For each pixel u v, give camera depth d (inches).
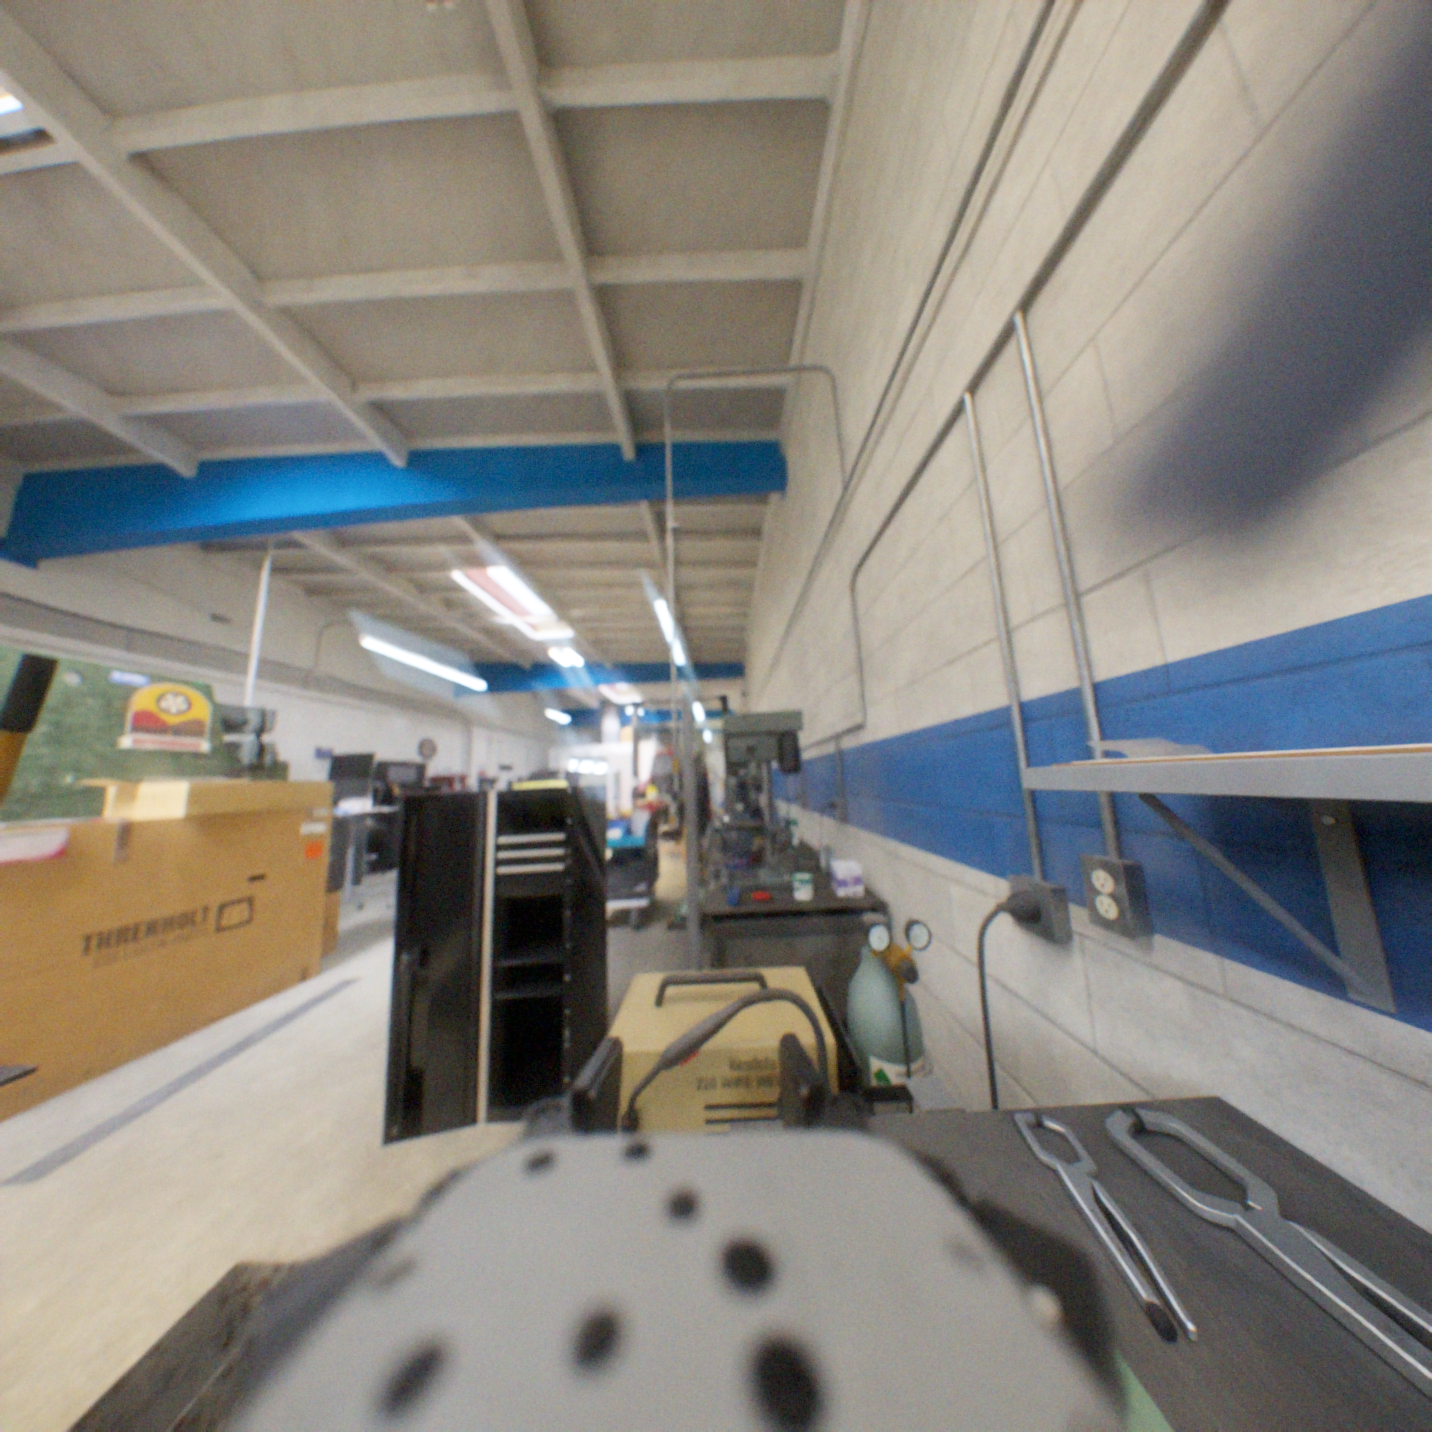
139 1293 38.47
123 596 156.94
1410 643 12.57
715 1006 31.94
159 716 105.77
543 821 81.15
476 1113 58.96
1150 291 19.83
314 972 110.10
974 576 35.49
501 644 316.39
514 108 60.01
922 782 46.64
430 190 71.82
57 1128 59.56
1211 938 18.74
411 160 67.99
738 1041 27.48
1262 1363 9.71
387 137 65.24
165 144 61.77
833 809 85.48
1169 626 20.02
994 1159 15.80
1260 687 16.57
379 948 129.68
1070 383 24.84
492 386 106.30
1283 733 15.90
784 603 135.74
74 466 130.62
